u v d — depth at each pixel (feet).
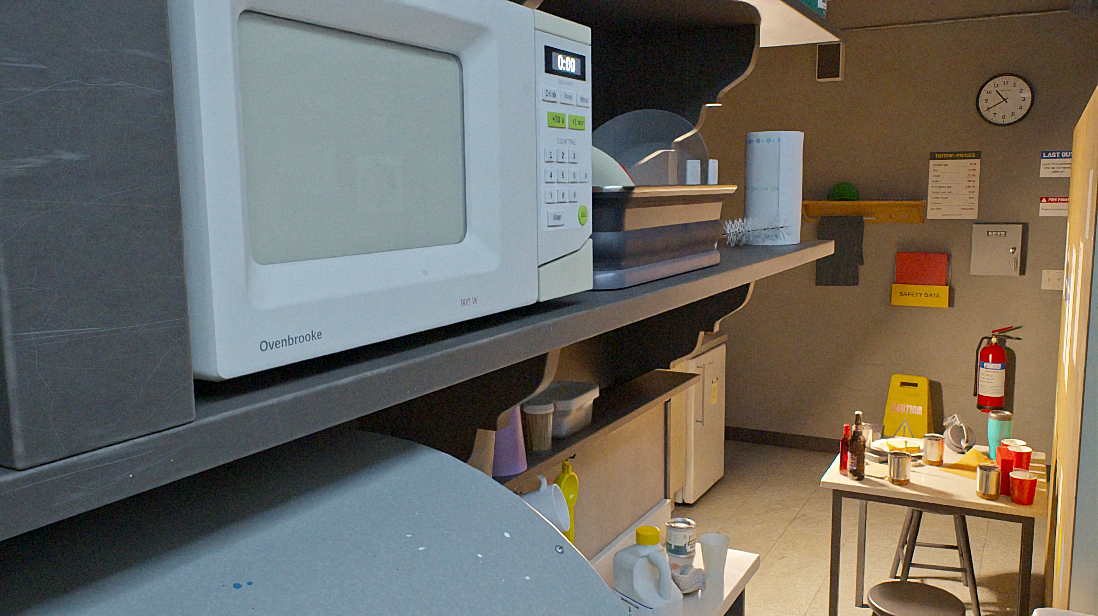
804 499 16.631
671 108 5.958
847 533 15.002
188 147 1.659
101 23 1.422
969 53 17.201
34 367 1.358
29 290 1.345
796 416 19.710
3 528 1.334
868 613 12.215
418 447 2.648
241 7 1.768
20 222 1.328
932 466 10.768
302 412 1.866
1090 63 16.286
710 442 16.770
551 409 4.713
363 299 2.060
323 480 2.342
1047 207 16.896
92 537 1.948
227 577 1.856
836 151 18.601
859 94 18.246
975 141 17.341
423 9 2.207
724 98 19.586
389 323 2.149
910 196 18.026
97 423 1.455
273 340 1.821
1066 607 6.086
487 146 2.532
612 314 3.193
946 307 17.649
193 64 1.630
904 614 9.096
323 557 2.006
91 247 1.429
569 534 5.224
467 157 2.518
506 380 3.596
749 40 5.656
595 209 3.481
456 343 2.409
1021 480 9.409
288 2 1.862
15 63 1.308
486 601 2.113
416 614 1.966
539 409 4.678
